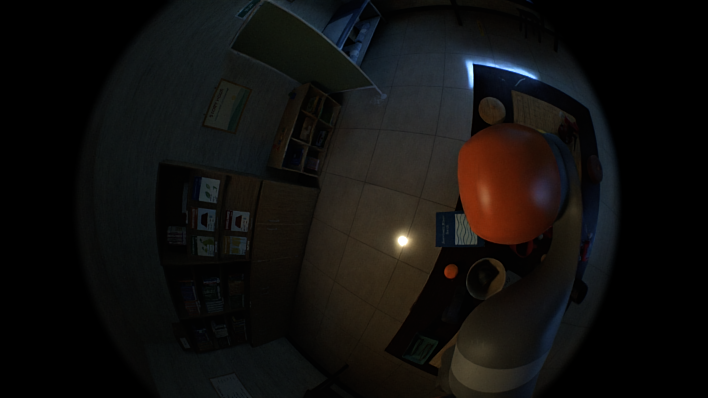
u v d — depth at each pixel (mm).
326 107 2143
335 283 1907
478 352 80
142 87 401
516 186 80
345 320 1778
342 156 1979
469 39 964
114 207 481
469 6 677
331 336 1887
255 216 1553
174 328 991
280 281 2003
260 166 1826
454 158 1243
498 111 442
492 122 485
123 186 568
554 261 72
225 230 1378
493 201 95
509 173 83
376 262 1622
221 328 1528
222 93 1162
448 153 1275
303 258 2272
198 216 1120
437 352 558
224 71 1060
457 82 1172
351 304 1750
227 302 1723
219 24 656
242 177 1336
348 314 1761
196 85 908
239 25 834
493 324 88
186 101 905
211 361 1187
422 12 1259
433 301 632
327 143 2067
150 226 912
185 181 1051
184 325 1141
